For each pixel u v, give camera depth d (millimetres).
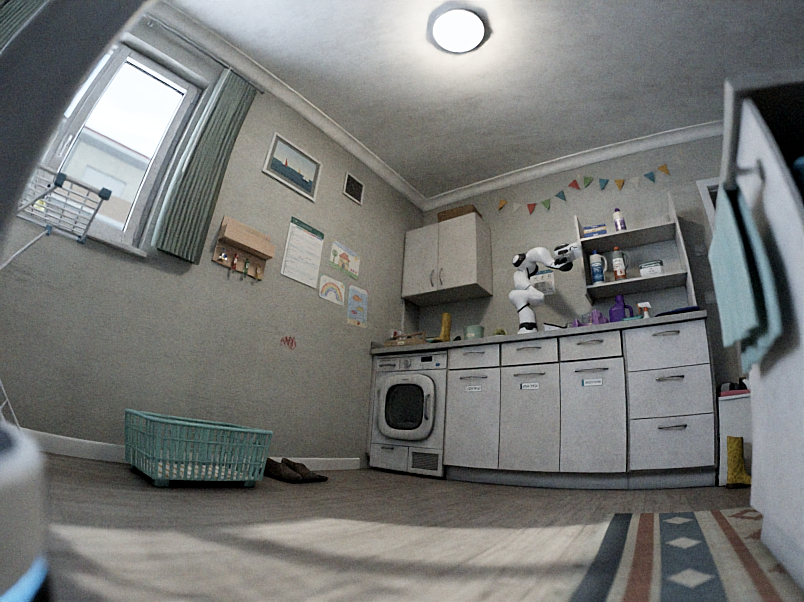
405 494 1691
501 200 3309
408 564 759
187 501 1042
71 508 654
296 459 2186
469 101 2493
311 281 2513
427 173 3373
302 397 2320
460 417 2298
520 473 2022
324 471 2282
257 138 2273
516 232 3132
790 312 438
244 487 1443
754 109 414
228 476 1422
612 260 2344
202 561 610
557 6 1641
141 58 1662
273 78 2334
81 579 373
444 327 2671
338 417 2538
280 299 2295
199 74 1925
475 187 3484
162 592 437
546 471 1934
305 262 2491
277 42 2045
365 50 2122
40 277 1204
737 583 390
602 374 1849
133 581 439
